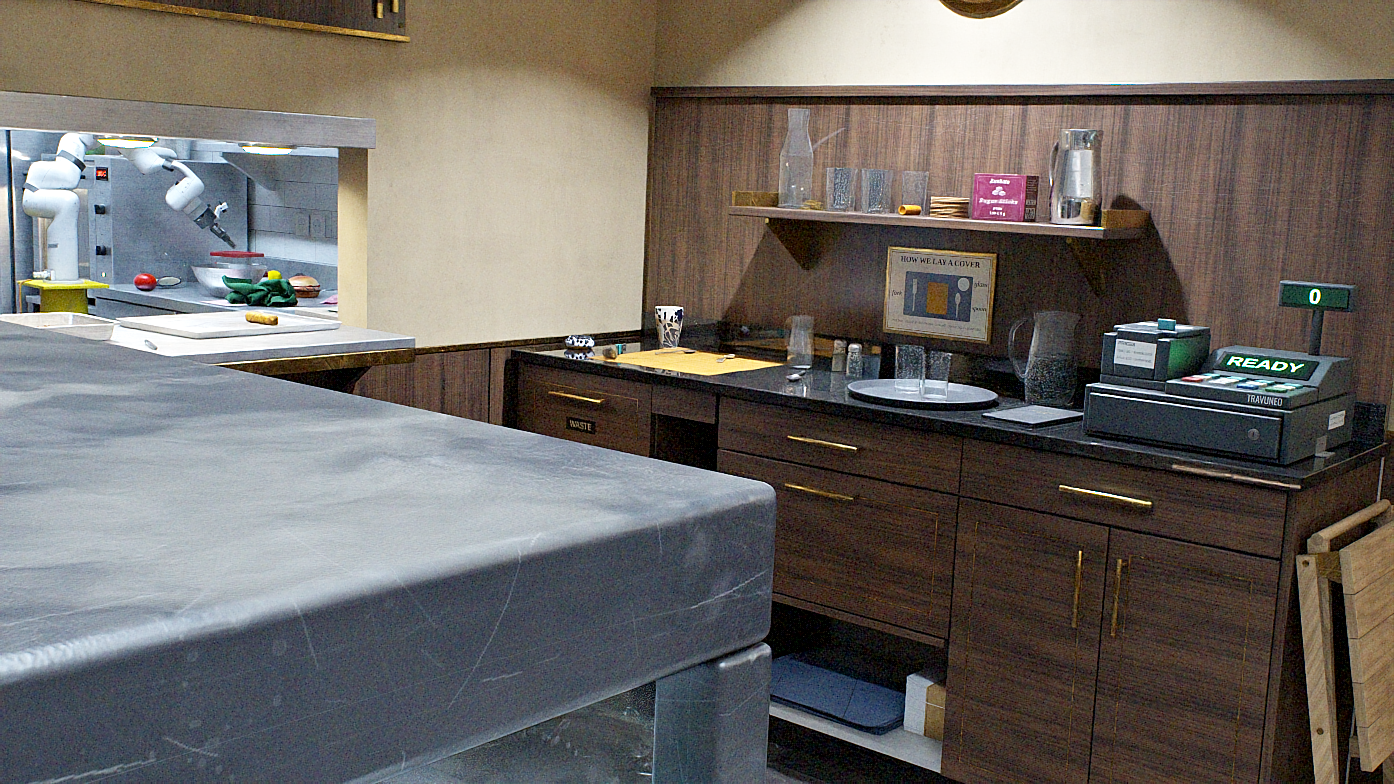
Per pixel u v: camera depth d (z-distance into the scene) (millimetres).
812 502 3362
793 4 3961
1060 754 3007
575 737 3563
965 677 3137
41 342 591
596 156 4165
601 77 4139
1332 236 3076
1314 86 3059
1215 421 2775
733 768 382
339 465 380
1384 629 2735
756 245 4066
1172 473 2798
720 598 368
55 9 2924
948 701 3171
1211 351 3262
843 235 3874
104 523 312
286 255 5599
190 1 3124
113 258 5291
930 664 3817
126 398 468
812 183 3924
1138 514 2850
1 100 2827
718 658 376
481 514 334
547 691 323
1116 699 2915
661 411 3643
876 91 3750
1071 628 2965
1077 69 3450
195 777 256
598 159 4173
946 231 3670
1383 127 2994
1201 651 2793
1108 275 3402
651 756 3468
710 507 361
